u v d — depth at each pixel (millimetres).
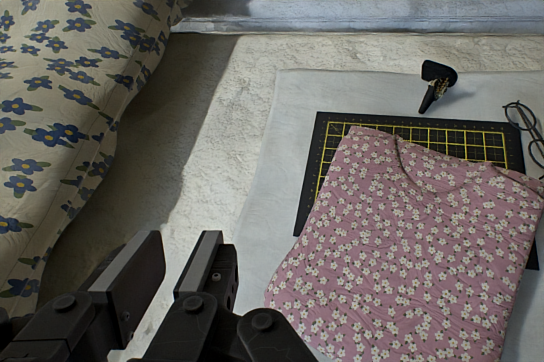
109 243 520
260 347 75
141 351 437
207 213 520
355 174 475
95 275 108
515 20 636
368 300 396
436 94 525
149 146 598
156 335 79
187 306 85
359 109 564
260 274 455
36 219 414
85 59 515
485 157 486
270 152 548
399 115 546
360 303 395
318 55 648
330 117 561
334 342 380
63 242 533
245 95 626
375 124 541
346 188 466
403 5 683
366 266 414
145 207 540
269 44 684
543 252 417
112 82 511
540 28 634
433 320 376
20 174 422
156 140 602
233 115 605
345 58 633
